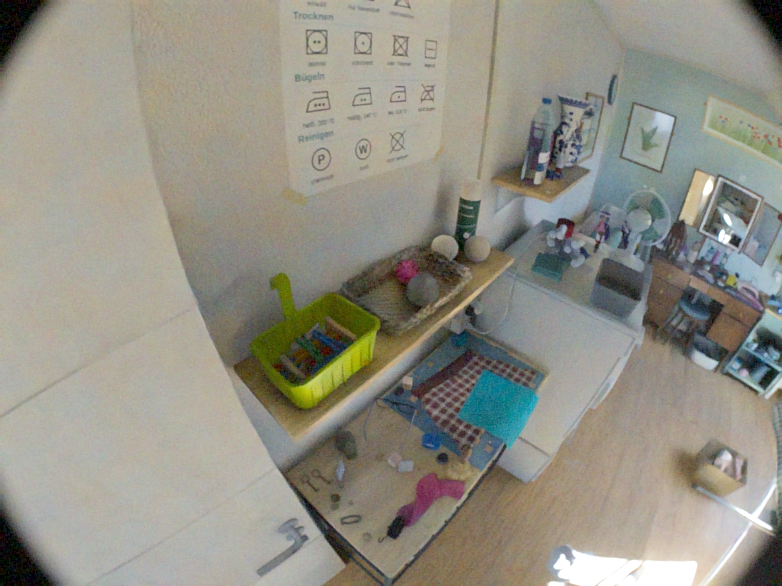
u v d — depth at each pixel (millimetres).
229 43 339
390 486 853
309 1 380
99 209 183
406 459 923
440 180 850
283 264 588
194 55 314
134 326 240
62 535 210
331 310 646
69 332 193
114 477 263
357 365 580
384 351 635
